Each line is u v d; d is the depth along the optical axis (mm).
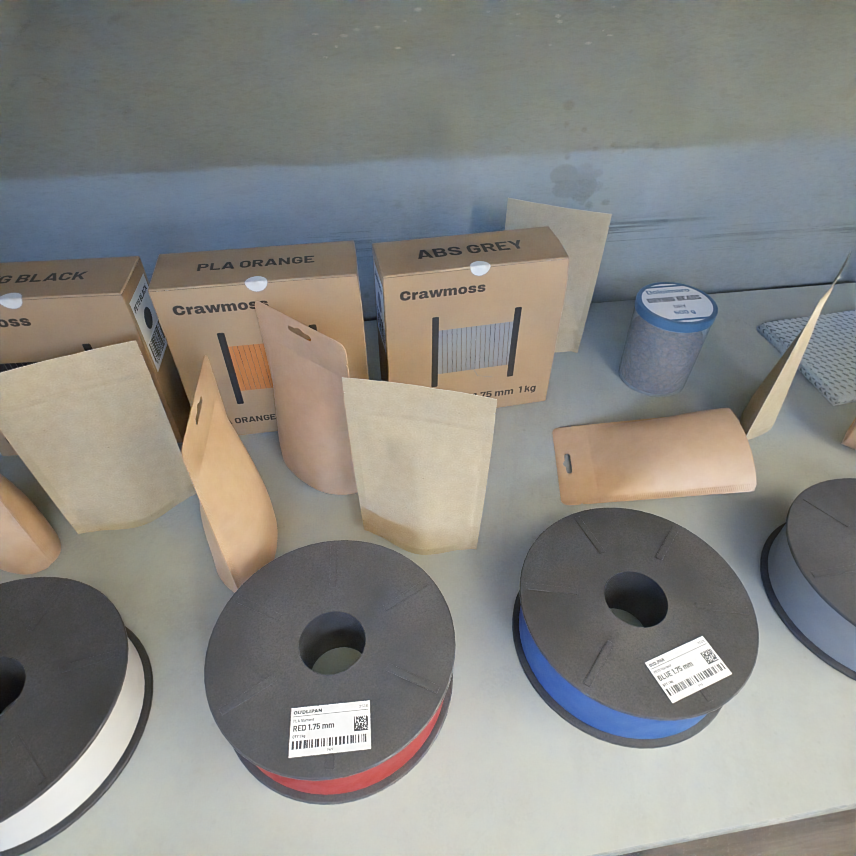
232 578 571
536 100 776
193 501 665
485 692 519
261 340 648
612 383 821
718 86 800
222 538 524
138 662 518
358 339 670
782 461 720
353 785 451
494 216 880
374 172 808
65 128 715
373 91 739
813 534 563
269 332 603
